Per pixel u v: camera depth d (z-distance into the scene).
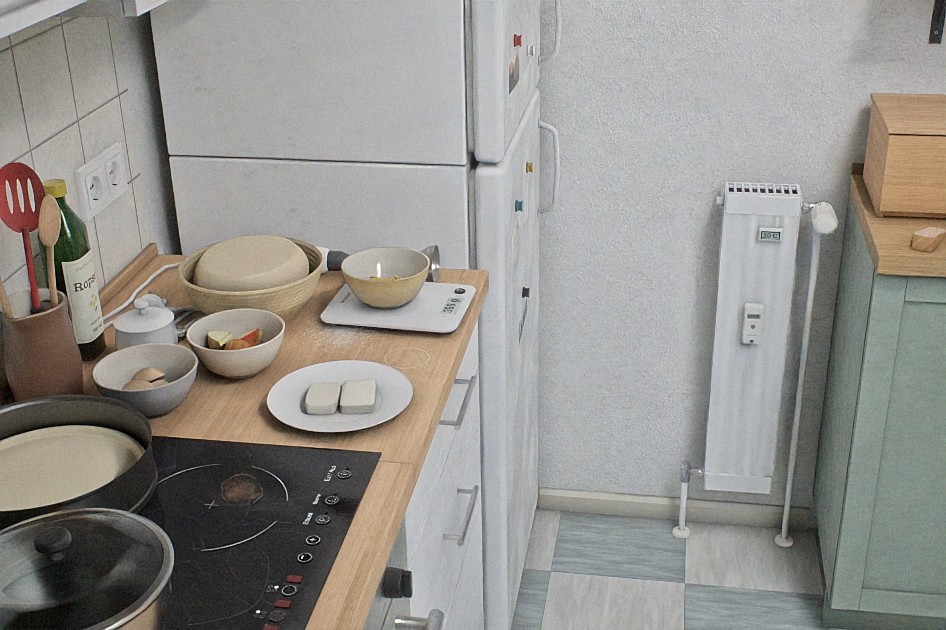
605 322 2.773
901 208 2.267
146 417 1.510
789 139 2.523
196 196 2.164
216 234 2.190
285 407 1.640
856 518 2.392
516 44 2.090
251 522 1.414
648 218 2.648
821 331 2.695
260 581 1.314
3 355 1.705
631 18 2.470
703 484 2.815
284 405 1.645
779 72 2.467
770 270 2.554
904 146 2.217
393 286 1.846
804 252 2.623
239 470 1.515
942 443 2.298
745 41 2.452
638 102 2.542
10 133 1.693
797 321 2.694
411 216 2.111
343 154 2.082
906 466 2.331
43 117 1.778
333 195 2.119
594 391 2.855
